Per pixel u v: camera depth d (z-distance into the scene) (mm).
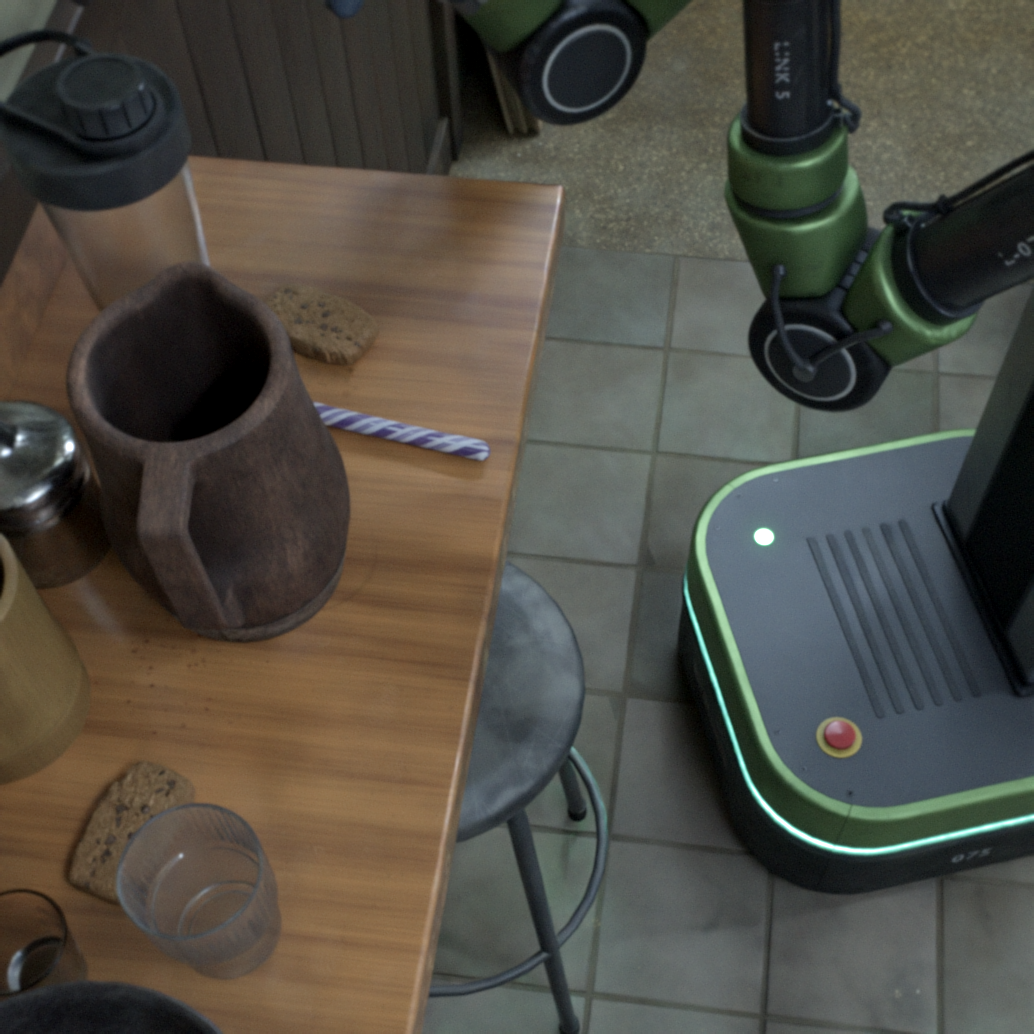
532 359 893
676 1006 1609
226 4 1231
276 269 934
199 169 983
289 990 690
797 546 1612
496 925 1658
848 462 1671
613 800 1739
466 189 969
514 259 935
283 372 661
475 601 801
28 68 887
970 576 1580
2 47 759
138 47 1056
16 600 667
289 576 730
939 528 1622
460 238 946
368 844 727
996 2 2500
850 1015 1599
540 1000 1613
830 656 1539
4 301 861
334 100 1610
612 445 2014
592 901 1418
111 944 703
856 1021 1596
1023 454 1400
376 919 707
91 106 704
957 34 2457
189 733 761
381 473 848
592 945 1647
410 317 910
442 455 854
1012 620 1503
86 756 755
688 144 2326
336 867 721
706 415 2039
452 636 790
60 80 714
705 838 1710
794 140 856
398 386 881
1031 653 1477
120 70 718
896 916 1657
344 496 748
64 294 925
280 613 760
